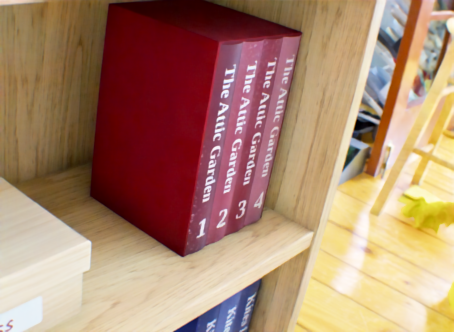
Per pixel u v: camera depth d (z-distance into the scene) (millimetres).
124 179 664
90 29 706
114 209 689
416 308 1381
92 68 735
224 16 642
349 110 659
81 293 515
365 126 2401
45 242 478
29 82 667
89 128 774
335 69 658
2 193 533
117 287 568
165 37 574
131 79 619
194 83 564
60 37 676
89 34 708
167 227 636
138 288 573
